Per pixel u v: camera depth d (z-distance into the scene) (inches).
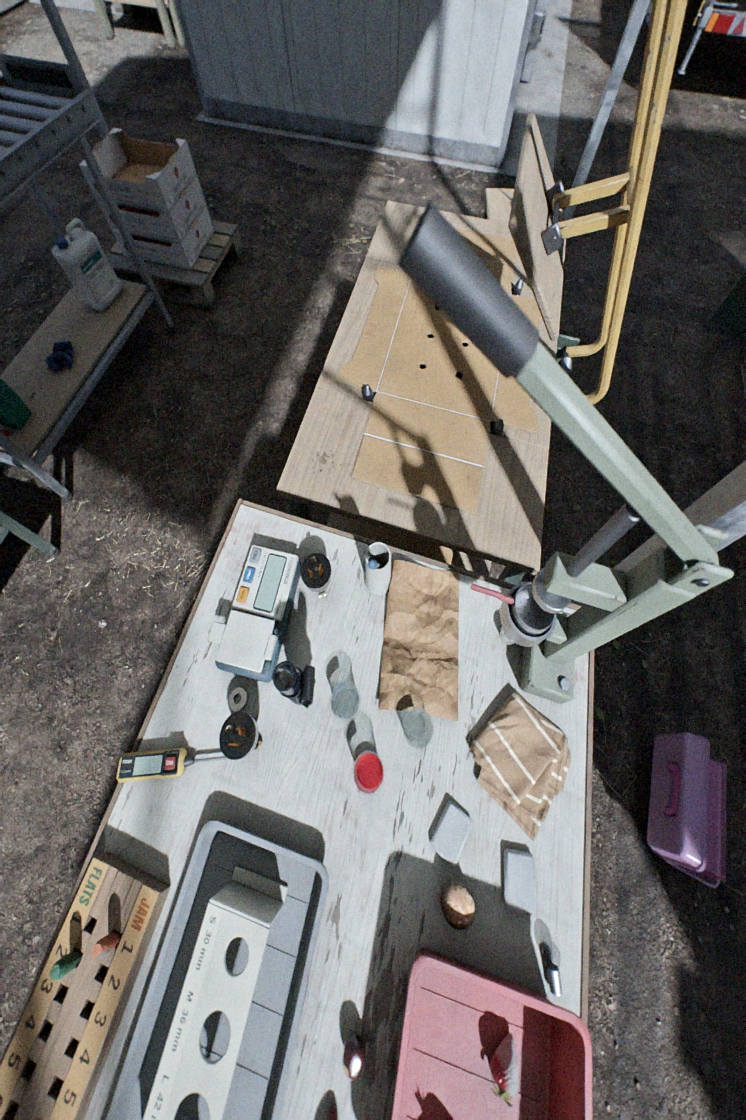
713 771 49.24
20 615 61.59
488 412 38.73
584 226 29.14
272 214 102.93
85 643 59.84
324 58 103.84
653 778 48.42
